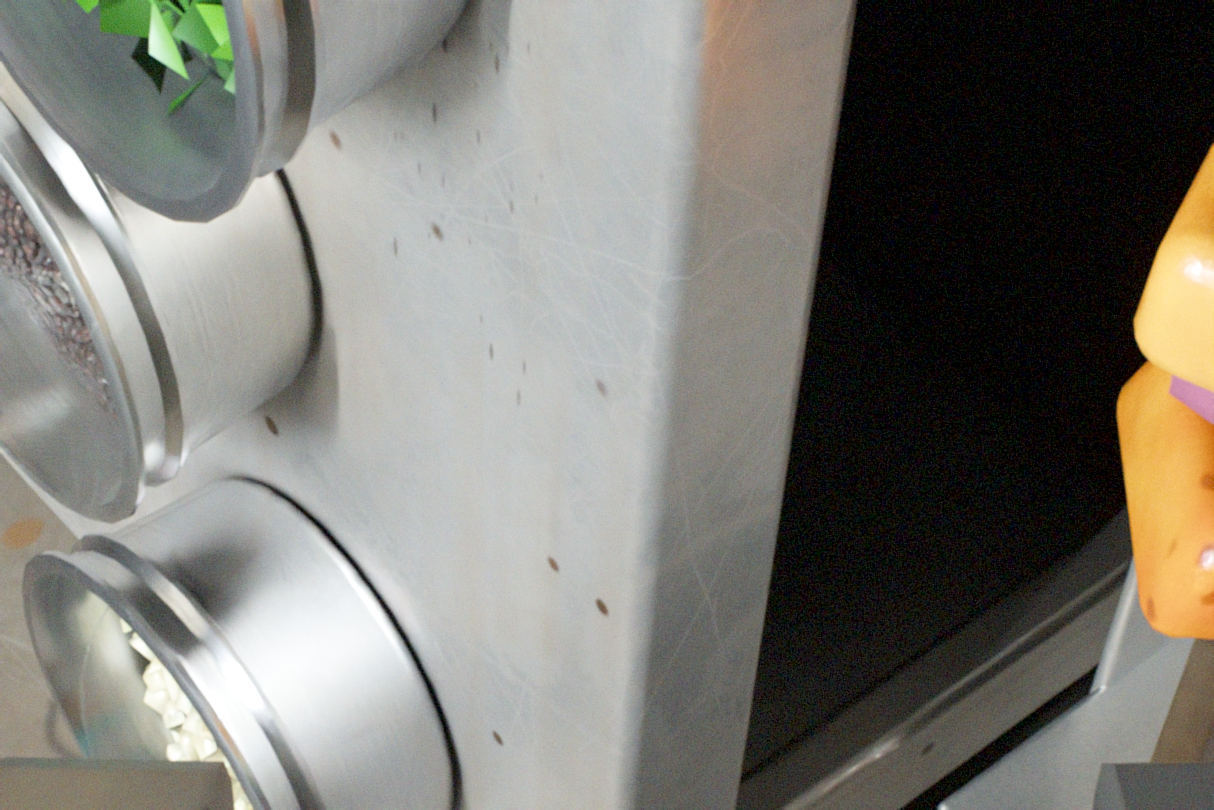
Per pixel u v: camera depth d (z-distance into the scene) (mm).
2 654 617
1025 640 549
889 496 594
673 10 312
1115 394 573
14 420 471
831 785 531
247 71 314
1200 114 510
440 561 447
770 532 409
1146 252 542
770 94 331
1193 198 301
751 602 421
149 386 414
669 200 335
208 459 512
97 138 369
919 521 590
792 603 578
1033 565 582
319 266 426
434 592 456
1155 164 527
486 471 415
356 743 470
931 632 573
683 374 361
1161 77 513
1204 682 363
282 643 467
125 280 405
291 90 326
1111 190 541
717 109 325
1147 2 506
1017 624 551
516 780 469
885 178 599
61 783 113
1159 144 523
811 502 594
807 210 354
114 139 368
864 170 604
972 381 613
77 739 532
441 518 438
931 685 543
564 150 347
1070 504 592
